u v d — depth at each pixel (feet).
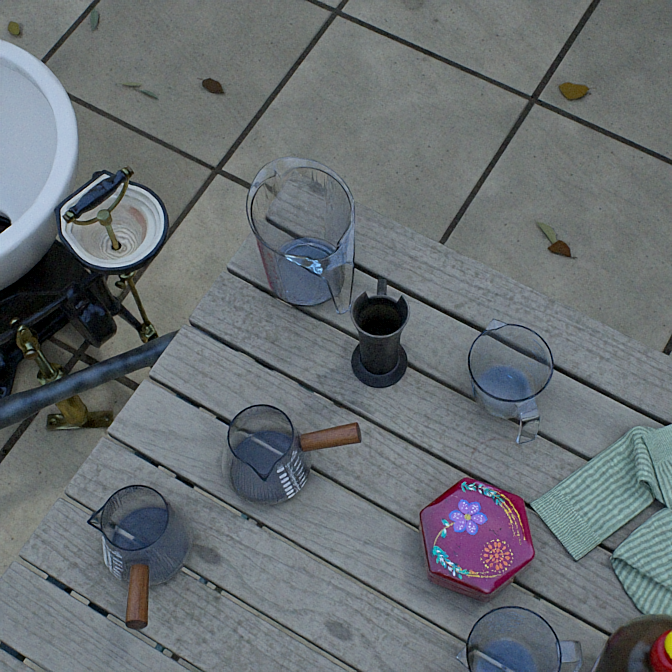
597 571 3.431
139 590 3.234
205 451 3.619
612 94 7.090
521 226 6.702
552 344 3.751
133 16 7.429
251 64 7.241
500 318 3.795
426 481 3.562
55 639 3.379
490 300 3.824
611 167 6.860
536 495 3.535
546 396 3.674
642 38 7.268
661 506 3.512
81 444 6.184
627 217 6.710
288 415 3.665
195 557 3.475
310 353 3.756
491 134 6.977
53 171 5.229
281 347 3.767
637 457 3.489
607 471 3.545
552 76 7.159
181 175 6.896
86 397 6.301
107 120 7.083
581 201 6.764
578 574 3.429
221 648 3.358
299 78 7.192
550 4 7.398
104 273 5.041
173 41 7.334
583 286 6.524
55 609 3.417
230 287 3.866
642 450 3.500
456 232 6.695
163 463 3.607
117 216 5.305
